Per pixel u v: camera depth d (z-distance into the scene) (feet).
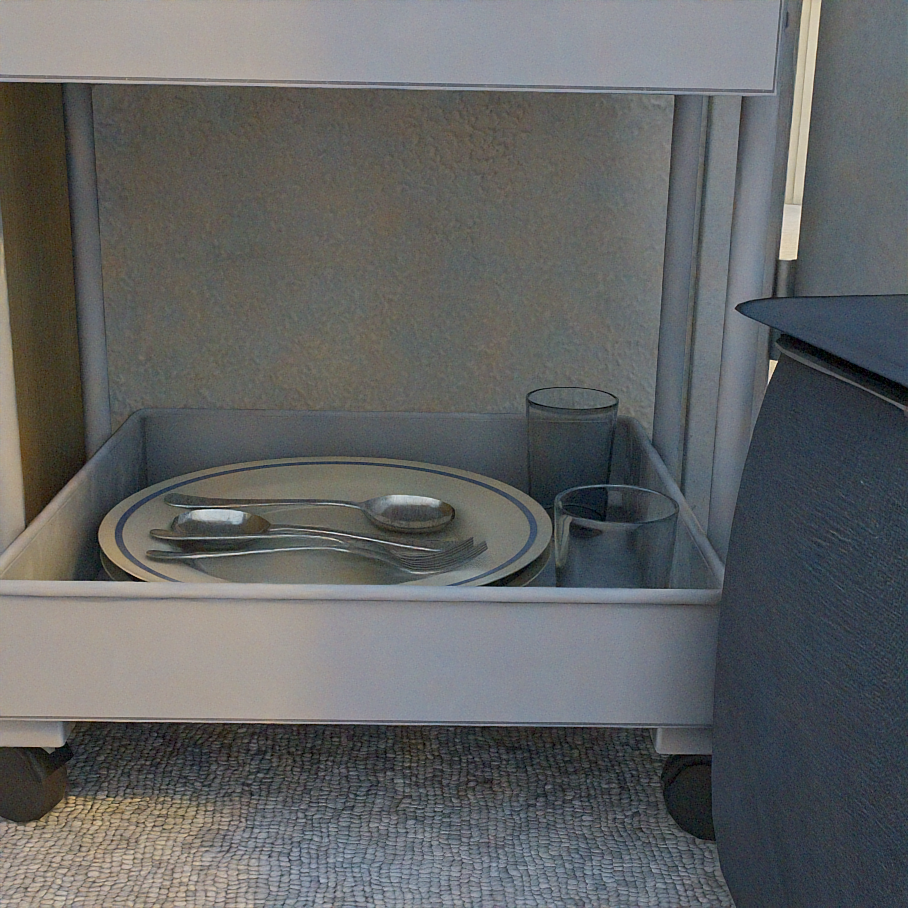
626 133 2.994
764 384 3.142
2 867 2.106
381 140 2.992
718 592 1.965
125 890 2.053
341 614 1.972
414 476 2.824
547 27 1.732
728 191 2.981
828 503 1.488
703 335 3.077
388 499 2.668
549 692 2.014
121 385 3.151
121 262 3.066
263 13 1.723
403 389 3.162
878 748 1.345
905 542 1.317
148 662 1.991
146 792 2.336
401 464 2.883
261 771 2.414
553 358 3.144
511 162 3.010
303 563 2.438
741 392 2.102
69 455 2.886
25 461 2.576
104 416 2.725
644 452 2.756
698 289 3.054
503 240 3.061
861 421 1.450
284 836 2.208
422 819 2.267
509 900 2.047
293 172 3.010
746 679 1.722
